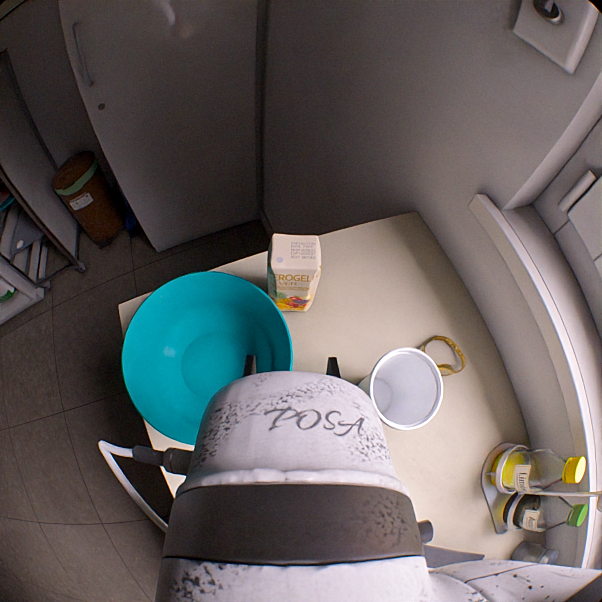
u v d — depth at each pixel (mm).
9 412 877
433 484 251
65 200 959
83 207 1044
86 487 845
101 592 548
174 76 578
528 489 178
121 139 687
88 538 716
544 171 193
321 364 298
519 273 236
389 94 328
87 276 1255
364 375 297
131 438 989
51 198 921
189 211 1170
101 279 1257
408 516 52
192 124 781
